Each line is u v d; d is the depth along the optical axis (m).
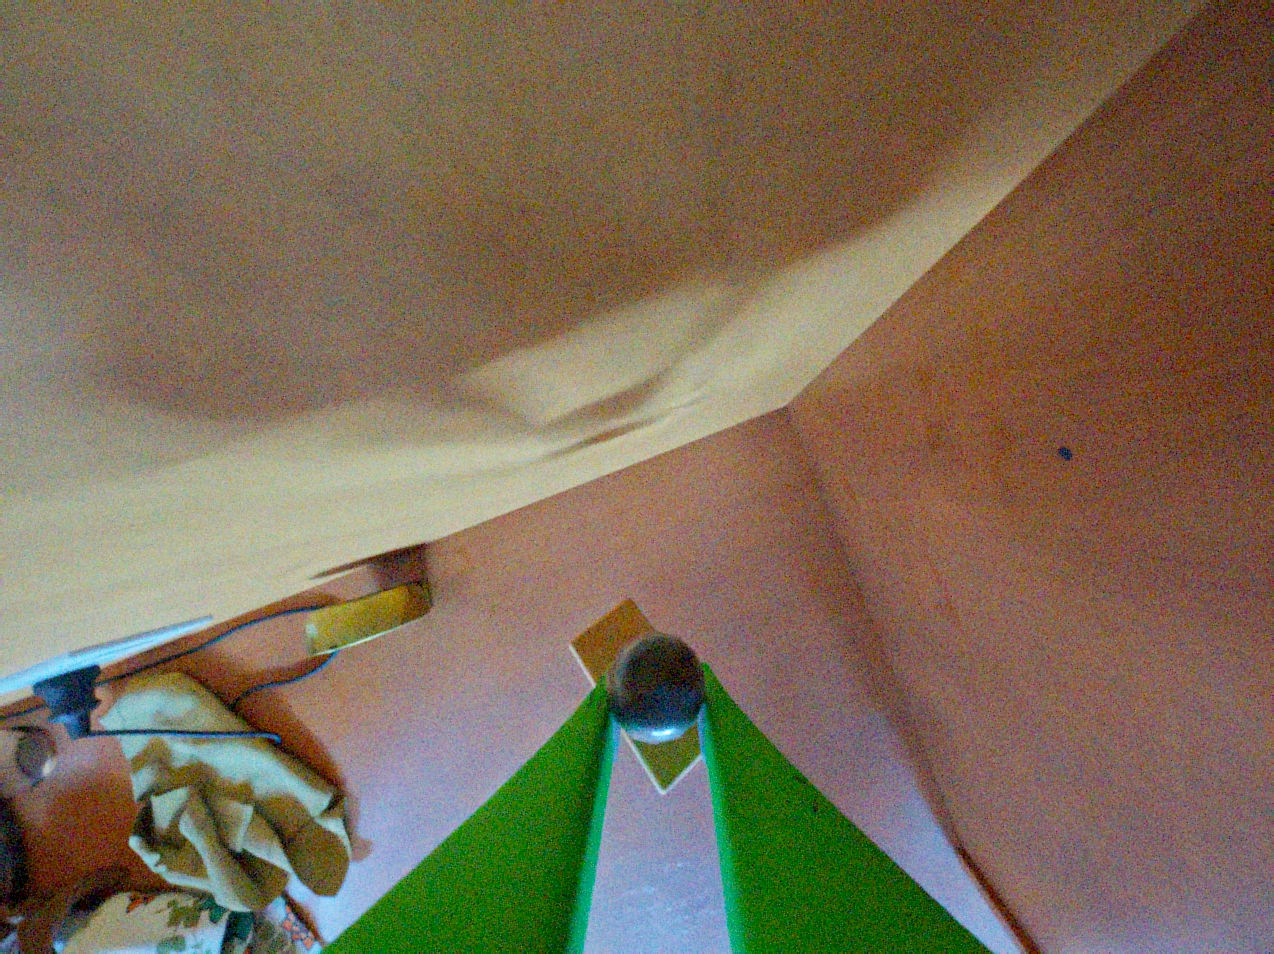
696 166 0.050
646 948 0.329
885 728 0.313
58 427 0.054
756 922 0.061
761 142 0.050
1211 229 0.062
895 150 0.061
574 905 0.068
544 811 0.080
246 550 0.156
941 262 0.116
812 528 0.326
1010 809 0.202
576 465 0.245
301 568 0.248
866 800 0.313
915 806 0.308
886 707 0.314
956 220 0.095
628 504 0.346
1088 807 0.142
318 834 0.367
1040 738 0.155
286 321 0.051
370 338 0.060
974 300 0.110
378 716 0.368
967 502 0.146
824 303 0.119
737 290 0.089
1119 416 0.085
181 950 0.349
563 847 0.073
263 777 0.373
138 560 0.120
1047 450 0.105
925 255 0.110
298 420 0.075
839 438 0.244
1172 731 0.099
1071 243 0.081
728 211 0.061
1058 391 0.096
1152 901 0.127
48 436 0.055
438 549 0.367
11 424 0.050
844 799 0.315
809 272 0.093
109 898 0.395
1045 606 0.127
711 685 0.123
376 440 0.098
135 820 0.358
